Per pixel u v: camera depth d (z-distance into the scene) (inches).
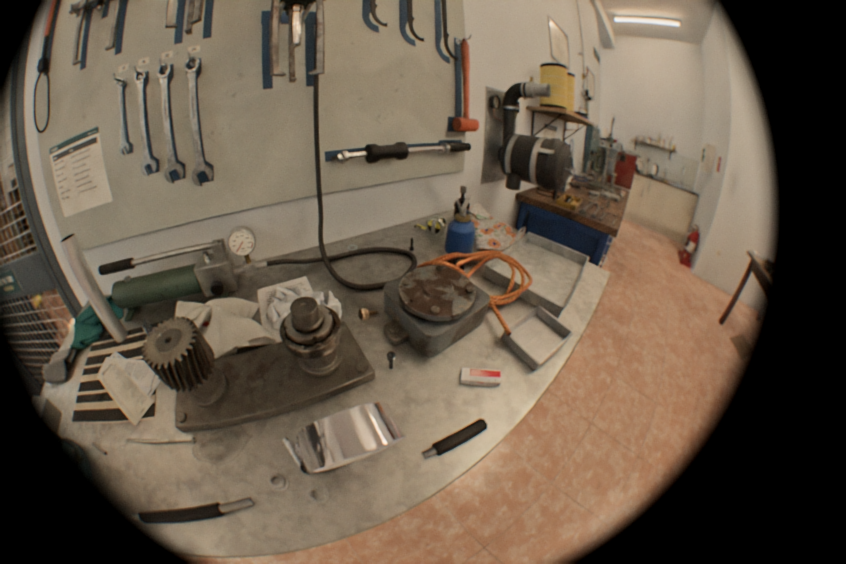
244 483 4.72
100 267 10.81
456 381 11.01
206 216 18.87
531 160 30.18
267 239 23.76
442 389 10.63
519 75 36.78
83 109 8.32
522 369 10.85
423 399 10.16
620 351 32.71
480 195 40.29
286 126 20.44
